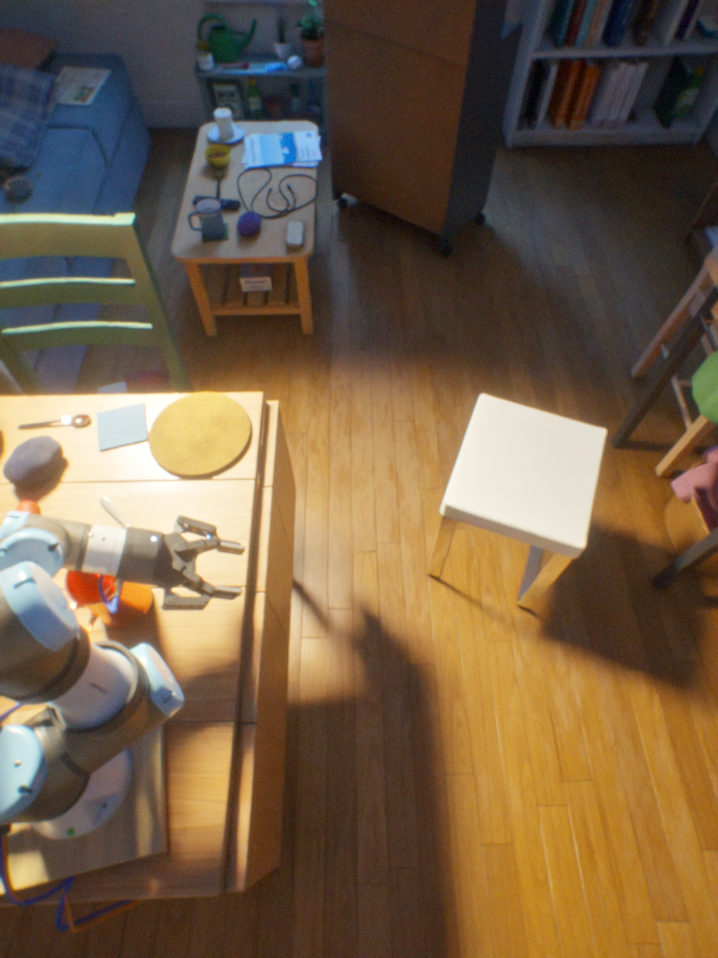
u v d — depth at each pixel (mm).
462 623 1606
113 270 2388
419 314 2253
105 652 553
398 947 1233
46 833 662
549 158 2839
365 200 2437
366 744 1442
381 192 2352
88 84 2311
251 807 754
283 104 2798
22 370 1297
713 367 1263
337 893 1281
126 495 963
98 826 693
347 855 1318
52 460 963
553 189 2702
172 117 2932
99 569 706
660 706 1492
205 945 1234
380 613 1621
